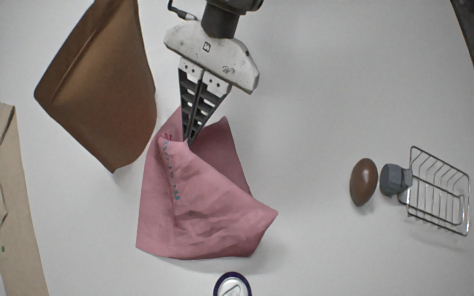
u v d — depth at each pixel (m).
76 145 0.582
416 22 0.752
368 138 0.629
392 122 0.645
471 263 0.555
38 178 0.554
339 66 0.676
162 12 0.690
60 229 0.529
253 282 0.532
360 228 0.571
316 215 0.574
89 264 0.516
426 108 0.666
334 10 0.727
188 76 0.642
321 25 0.708
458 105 0.682
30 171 0.556
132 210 0.554
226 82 0.404
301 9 0.718
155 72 0.641
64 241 0.523
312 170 0.600
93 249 0.525
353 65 0.681
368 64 0.686
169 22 0.682
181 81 0.425
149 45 0.661
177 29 0.396
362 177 0.545
